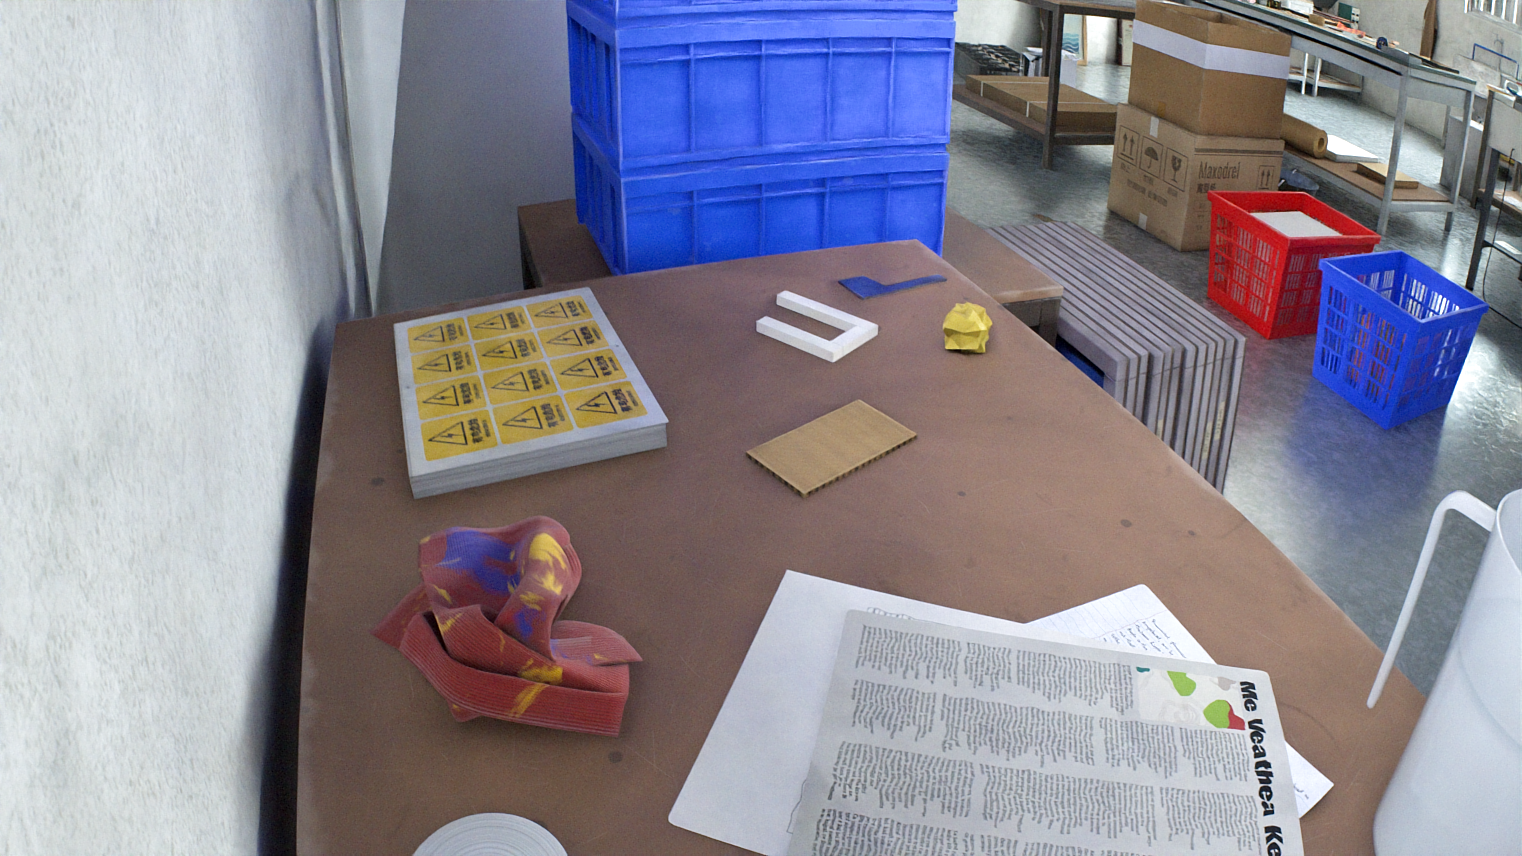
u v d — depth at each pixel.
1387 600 1.693
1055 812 0.461
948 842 0.451
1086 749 0.496
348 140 1.516
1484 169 4.760
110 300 0.347
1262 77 3.190
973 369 0.877
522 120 1.652
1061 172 4.248
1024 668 0.553
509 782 0.490
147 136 0.409
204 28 0.532
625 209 1.150
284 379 0.763
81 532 0.291
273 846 0.474
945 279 1.050
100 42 0.333
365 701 0.534
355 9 1.460
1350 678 0.520
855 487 0.719
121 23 0.362
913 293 1.022
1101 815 0.456
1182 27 3.162
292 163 0.903
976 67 5.777
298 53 0.978
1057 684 0.540
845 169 1.216
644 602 0.614
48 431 0.270
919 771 0.492
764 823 0.469
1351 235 2.650
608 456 0.754
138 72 0.392
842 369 0.876
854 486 0.720
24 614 0.232
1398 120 3.617
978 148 4.531
